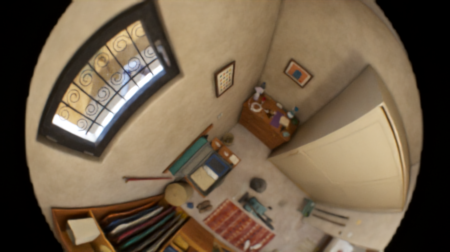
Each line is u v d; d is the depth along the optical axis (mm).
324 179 1169
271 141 2052
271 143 2123
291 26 778
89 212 392
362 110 408
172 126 906
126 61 3744
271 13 683
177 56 515
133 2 151
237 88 1391
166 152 1097
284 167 1967
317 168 1166
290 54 1068
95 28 115
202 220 1960
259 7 553
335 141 725
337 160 807
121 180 721
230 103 1564
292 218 1889
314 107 1331
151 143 815
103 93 3270
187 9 325
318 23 543
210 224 1926
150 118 654
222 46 684
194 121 1144
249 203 1792
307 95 1302
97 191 495
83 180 348
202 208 2052
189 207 2031
